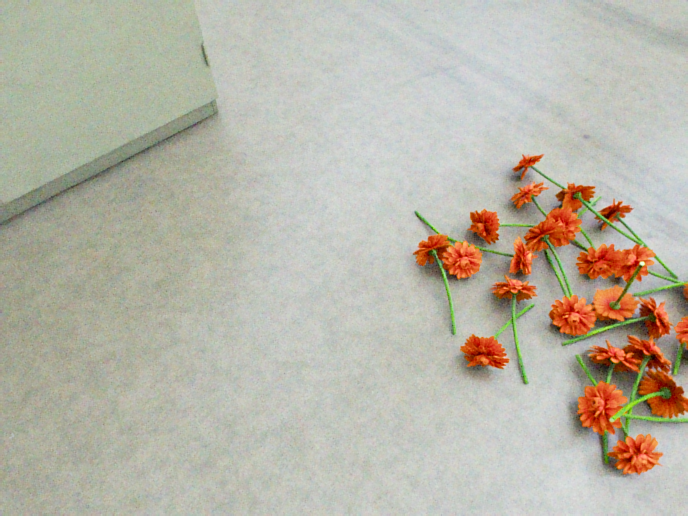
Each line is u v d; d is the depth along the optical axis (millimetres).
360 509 591
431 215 863
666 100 1063
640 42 1195
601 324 742
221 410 658
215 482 606
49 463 616
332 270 792
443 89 1074
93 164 891
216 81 1079
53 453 623
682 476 618
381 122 1007
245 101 1040
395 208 871
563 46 1180
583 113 1033
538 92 1073
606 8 1287
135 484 603
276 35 1190
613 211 820
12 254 801
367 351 710
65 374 684
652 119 1025
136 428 642
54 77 727
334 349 712
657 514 592
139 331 724
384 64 1126
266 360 700
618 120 1022
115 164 925
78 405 659
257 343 715
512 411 662
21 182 795
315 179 910
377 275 788
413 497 599
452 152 958
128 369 689
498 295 756
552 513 591
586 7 1288
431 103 1045
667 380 643
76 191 884
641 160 952
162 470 613
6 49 660
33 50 684
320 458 624
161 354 703
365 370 693
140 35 777
